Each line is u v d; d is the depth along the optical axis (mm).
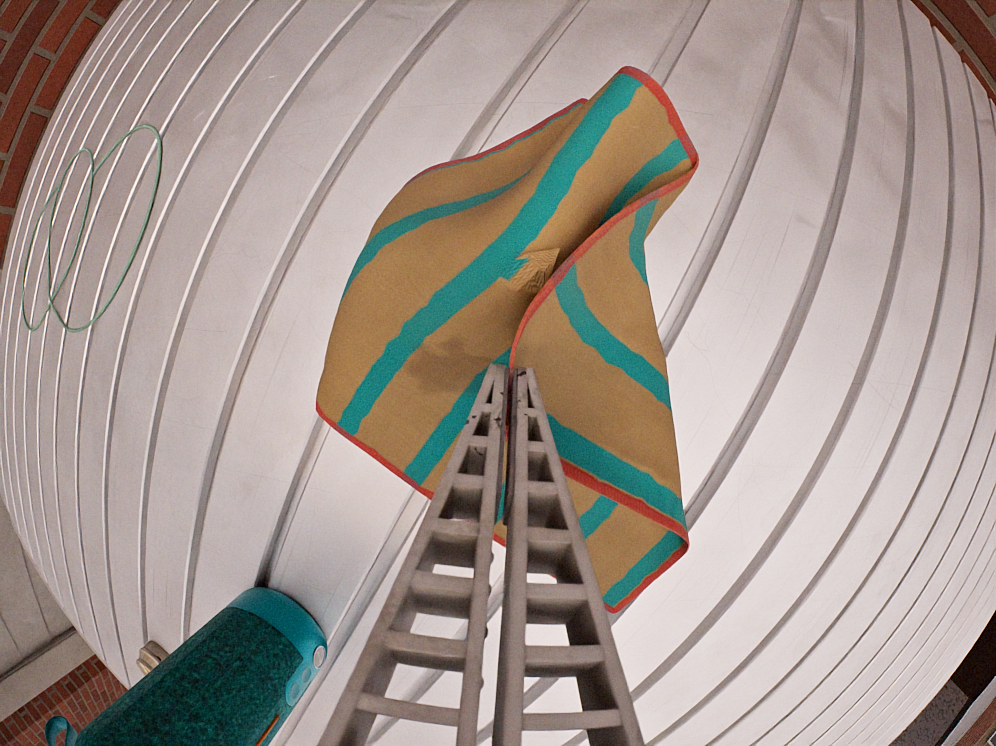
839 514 166
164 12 187
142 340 202
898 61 130
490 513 68
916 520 157
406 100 174
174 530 210
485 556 61
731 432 171
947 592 152
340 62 176
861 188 151
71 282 212
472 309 140
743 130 158
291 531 197
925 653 155
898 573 161
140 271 199
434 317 148
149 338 201
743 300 166
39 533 262
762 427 169
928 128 133
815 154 154
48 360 223
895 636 161
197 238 192
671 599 179
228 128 185
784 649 174
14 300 235
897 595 161
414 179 170
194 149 190
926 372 152
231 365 194
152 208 195
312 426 192
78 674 768
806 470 167
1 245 338
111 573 232
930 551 155
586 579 58
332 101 178
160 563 217
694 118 161
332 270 184
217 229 195
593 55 163
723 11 151
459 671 56
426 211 151
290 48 178
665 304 170
